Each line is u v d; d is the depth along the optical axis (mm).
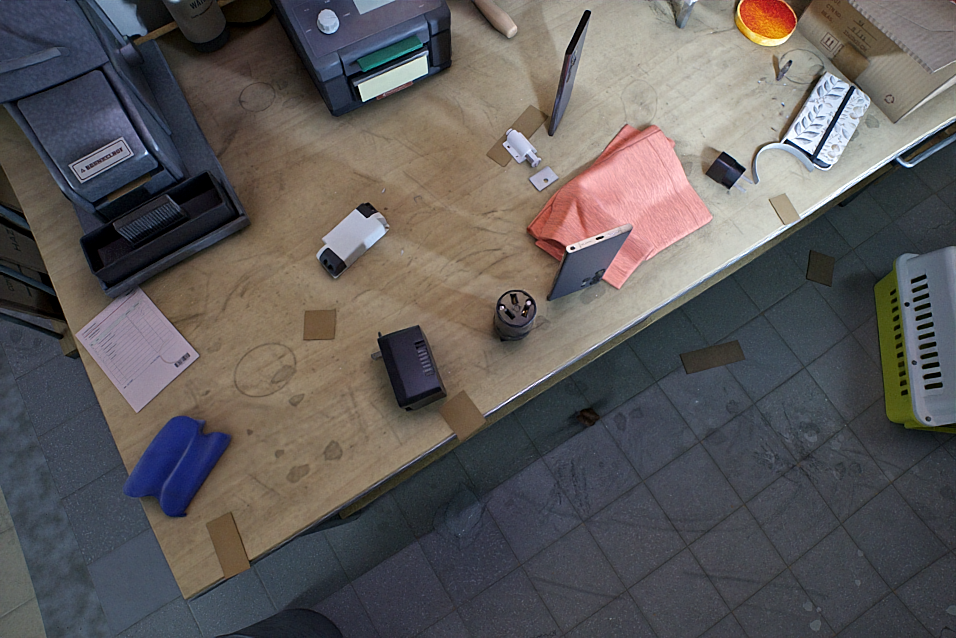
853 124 816
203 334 731
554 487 1520
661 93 849
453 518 1494
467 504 1505
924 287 1689
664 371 1618
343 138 820
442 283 755
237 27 882
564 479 1526
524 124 829
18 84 628
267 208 786
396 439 693
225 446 682
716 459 1546
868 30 801
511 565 1461
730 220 787
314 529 1080
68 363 1607
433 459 1287
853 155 823
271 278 755
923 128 839
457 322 739
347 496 673
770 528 1492
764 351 1638
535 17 891
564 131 828
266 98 840
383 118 831
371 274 758
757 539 1484
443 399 708
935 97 855
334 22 703
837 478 1531
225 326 734
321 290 750
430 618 1422
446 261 765
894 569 1462
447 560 1463
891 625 1423
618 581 1452
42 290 1451
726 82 858
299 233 775
